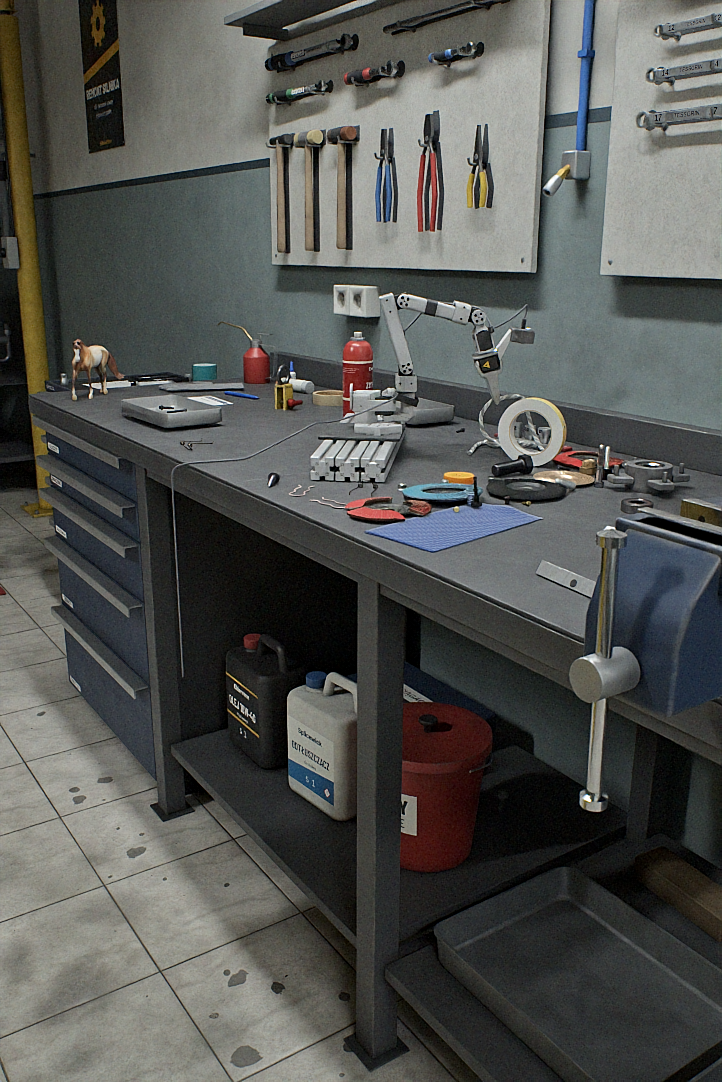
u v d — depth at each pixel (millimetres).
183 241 3365
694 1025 1393
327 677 1906
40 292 4526
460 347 2216
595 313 1863
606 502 1465
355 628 2474
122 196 3766
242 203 2966
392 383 2394
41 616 3442
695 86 1561
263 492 1516
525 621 1021
